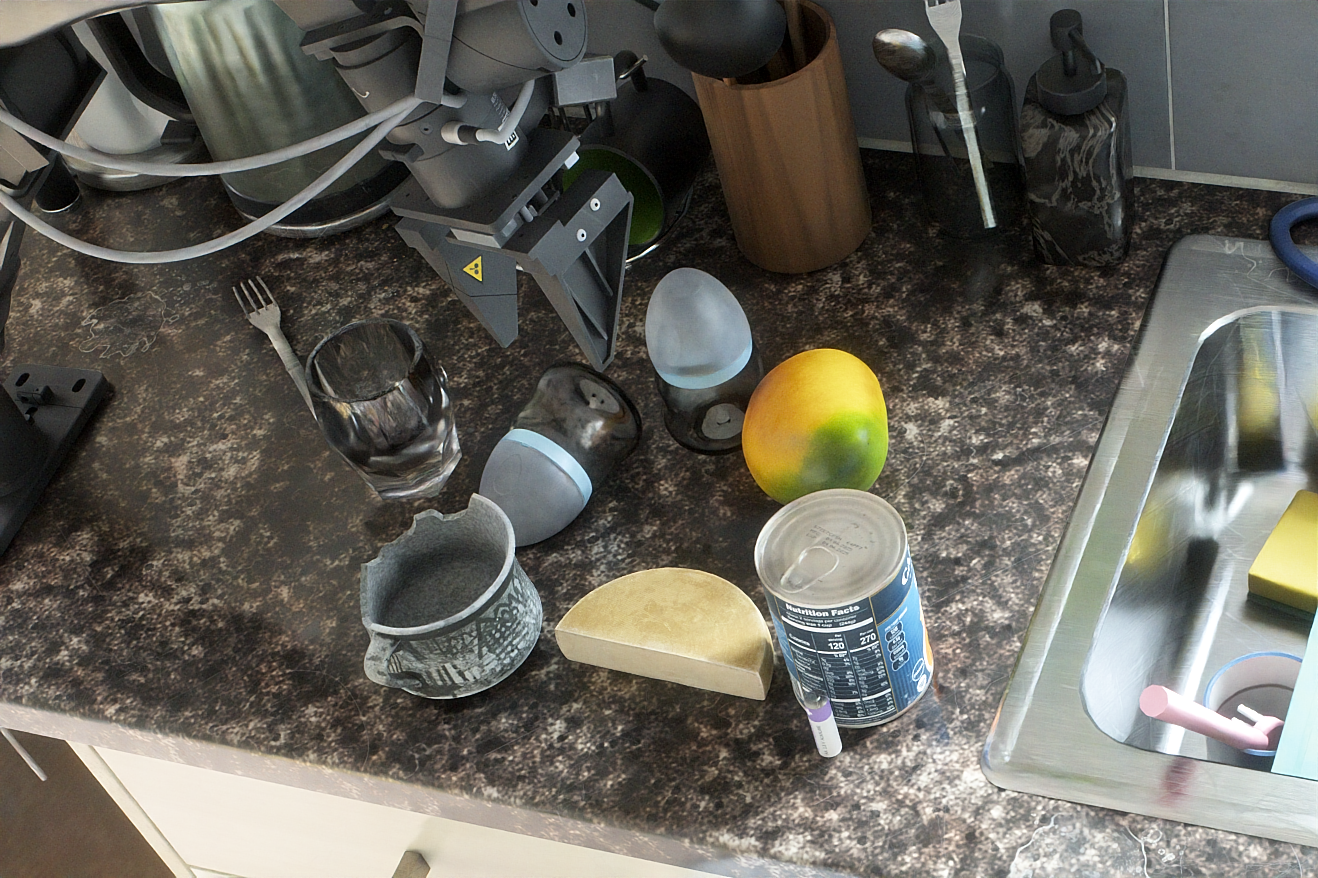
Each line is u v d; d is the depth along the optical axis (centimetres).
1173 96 141.9
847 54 147.3
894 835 119.5
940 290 144.0
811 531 118.3
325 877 146.9
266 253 155.1
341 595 135.1
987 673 125.1
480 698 128.9
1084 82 133.3
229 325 151.1
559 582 133.4
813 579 116.0
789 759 123.4
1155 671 139.6
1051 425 135.7
